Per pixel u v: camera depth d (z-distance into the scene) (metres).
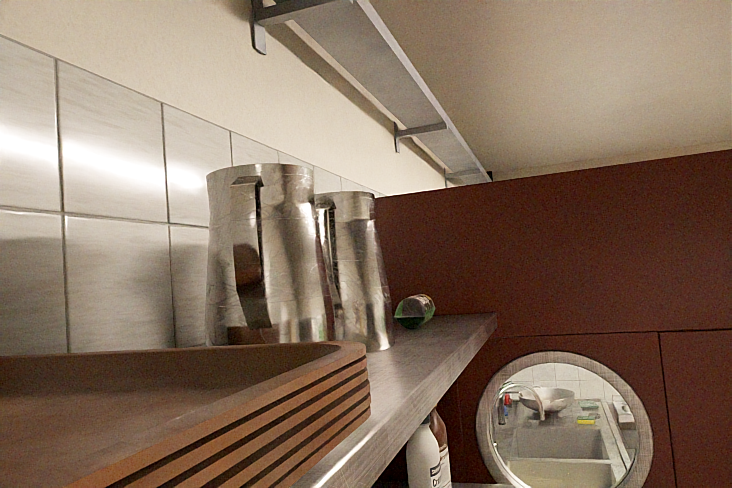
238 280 0.427
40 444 0.218
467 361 0.689
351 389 0.258
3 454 0.208
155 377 0.338
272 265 0.476
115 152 0.590
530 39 1.699
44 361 0.376
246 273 0.427
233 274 0.477
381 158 1.603
